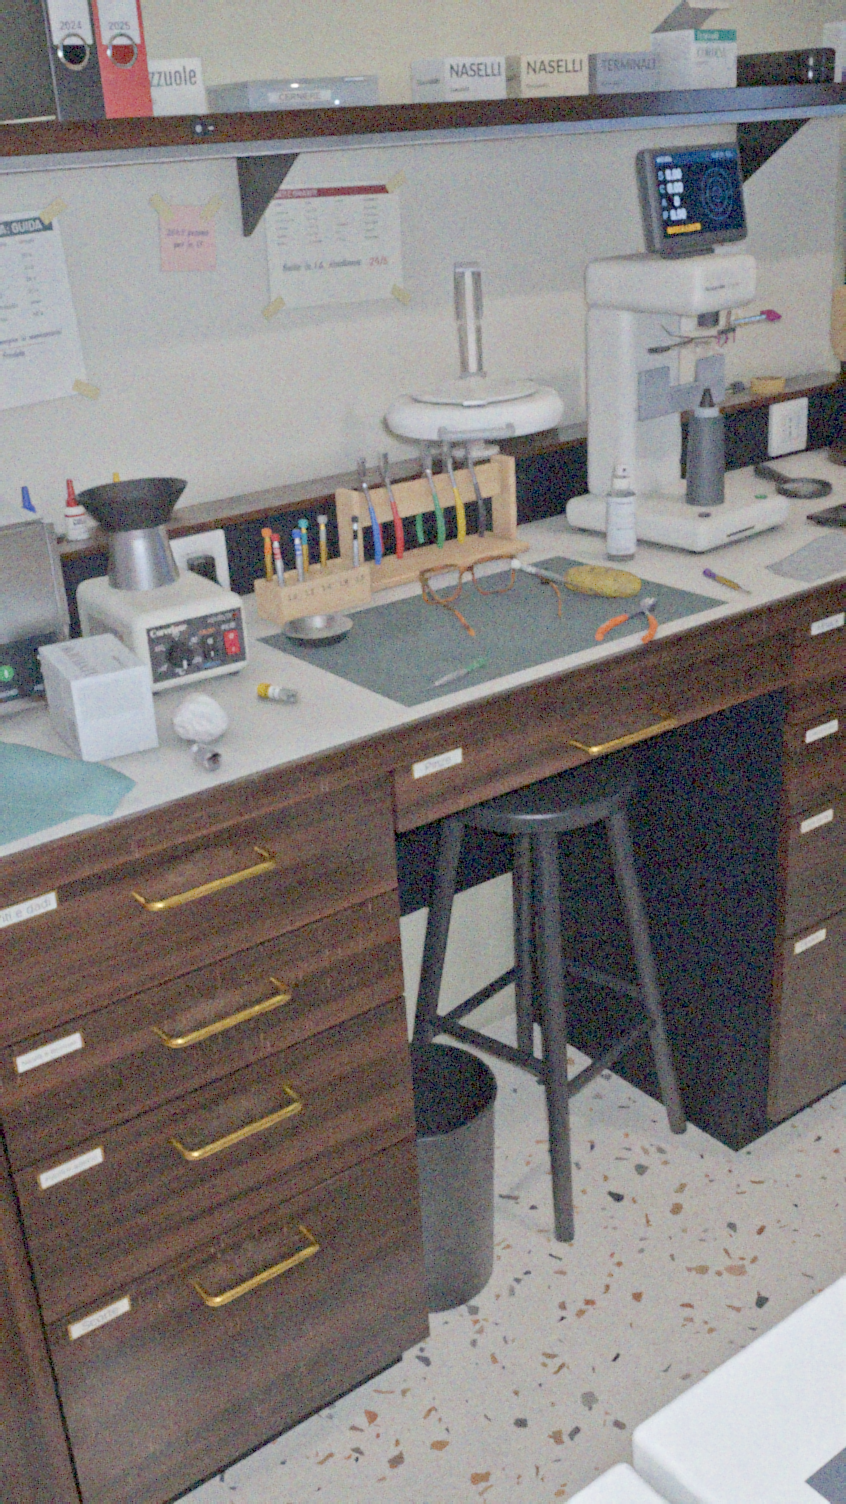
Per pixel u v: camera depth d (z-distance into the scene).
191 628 1.525
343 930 1.477
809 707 1.845
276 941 1.428
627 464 1.876
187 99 1.575
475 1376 1.812
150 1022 1.364
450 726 1.459
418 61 1.785
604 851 2.223
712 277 1.828
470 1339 1.868
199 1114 1.432
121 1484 1.512
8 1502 1.427
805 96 2.034
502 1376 1.809
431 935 2.052
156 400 1.802
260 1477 1.692
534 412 1.501
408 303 1.984
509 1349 1.848
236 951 1.402
